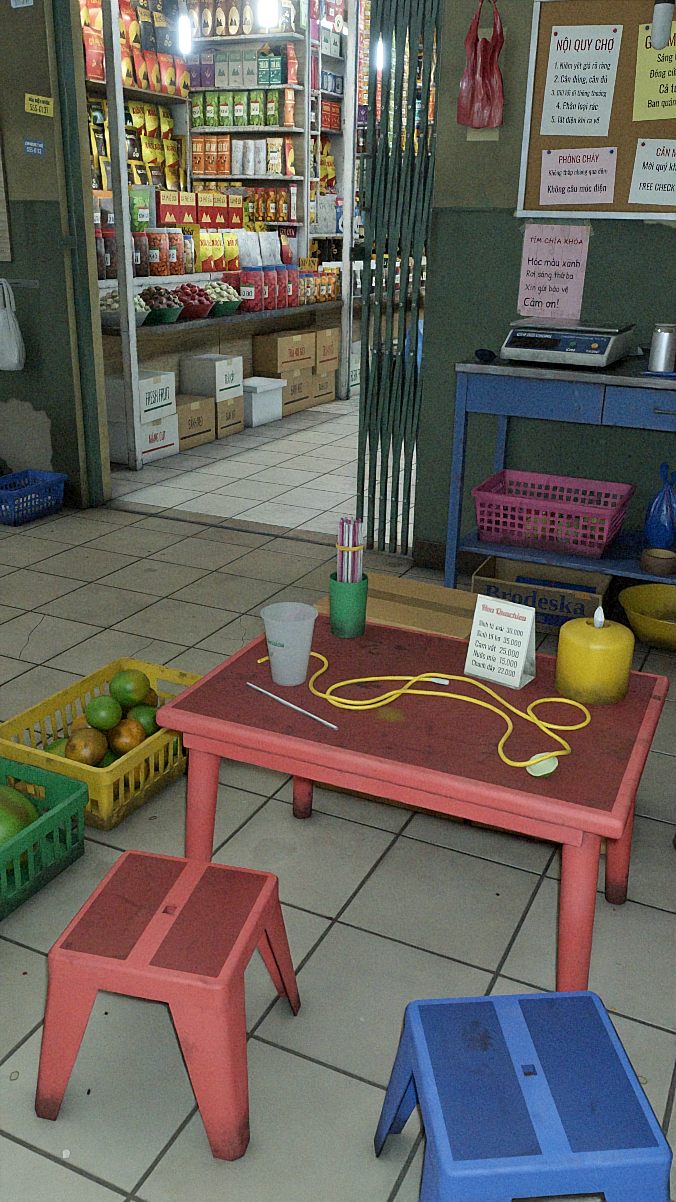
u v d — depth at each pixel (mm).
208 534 3924
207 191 6457
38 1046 1499
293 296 6065
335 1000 1600
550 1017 1226
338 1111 1402
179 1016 1290
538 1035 1198
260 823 2061
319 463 5106
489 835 2040
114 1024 1543
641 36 2775
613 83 2840
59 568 3509
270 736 1482
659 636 2925
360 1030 1542
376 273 3394
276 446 5461
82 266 3900
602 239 2998
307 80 6324
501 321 3204
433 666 1726
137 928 1361
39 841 1875
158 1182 1294
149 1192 1281
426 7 3059
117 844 1982
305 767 1471
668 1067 1490
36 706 2202
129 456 4858
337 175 8888
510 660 1650
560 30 2855
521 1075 1142
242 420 5811
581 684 1596
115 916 1383
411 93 3151
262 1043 1514
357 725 1518
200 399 5406
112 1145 1343
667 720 2534
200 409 5379
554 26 2858
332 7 5848
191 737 1541
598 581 3244
